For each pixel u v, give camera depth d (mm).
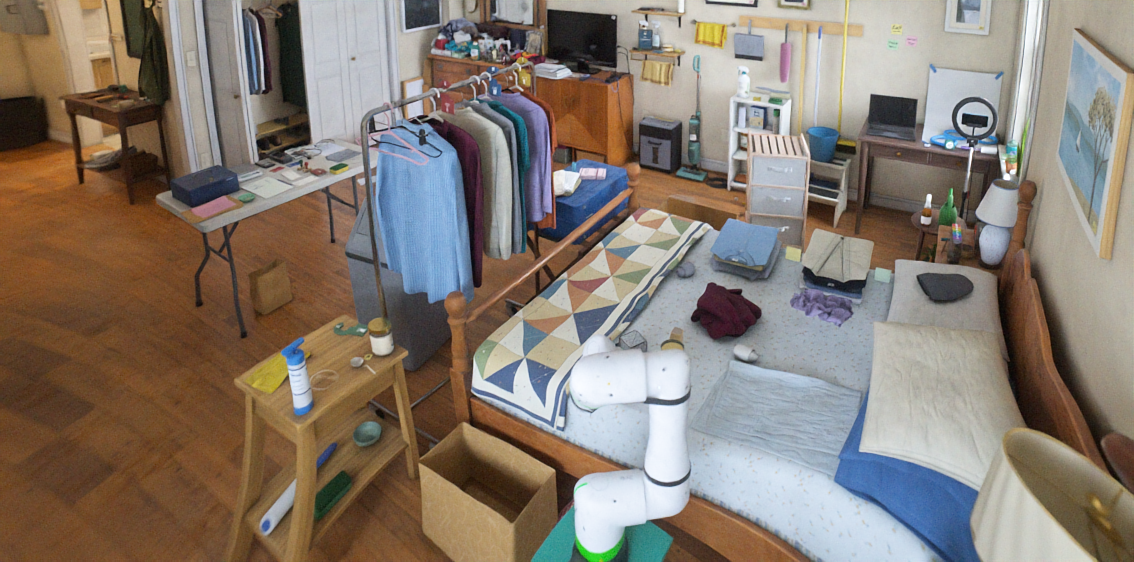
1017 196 2530
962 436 1463
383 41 5862
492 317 3286
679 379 1379
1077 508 1186
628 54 5558
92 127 5528
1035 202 2473
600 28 5396
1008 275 2435
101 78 5671
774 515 1638
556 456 2023
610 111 5139
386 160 2447
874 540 1494
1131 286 1292
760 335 2288
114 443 2486
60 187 4719
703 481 1752
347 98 5550
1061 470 1171
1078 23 2014
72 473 2438
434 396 2640
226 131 4383
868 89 4547
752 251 2755
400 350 2093
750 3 4885
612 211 3409
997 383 1617
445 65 6003
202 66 4245
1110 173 1371
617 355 1399
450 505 1880
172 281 3383
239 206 2909
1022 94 3575
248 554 2034
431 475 1912
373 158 3666
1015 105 3615
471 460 2178
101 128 5708
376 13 5767
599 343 1785
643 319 2393
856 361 2107
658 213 3242
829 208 4614
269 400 1788
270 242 3925
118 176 4419
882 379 1708
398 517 2034
